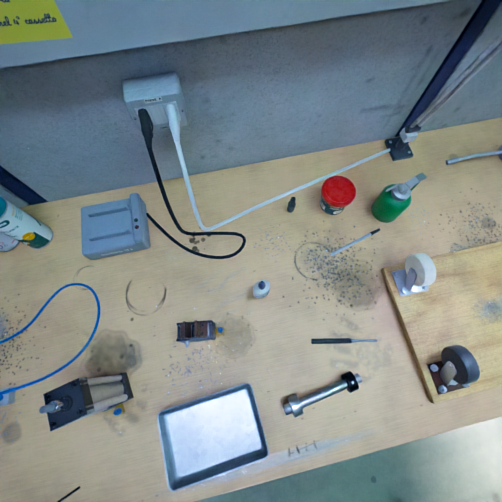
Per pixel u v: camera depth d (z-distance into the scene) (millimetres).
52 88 512
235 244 751
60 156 657
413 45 592
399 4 461
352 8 451
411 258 650
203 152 748
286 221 773
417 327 662
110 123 605
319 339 666
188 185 563
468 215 780
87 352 663
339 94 669
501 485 1314
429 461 1343
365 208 786
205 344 670
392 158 834
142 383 642
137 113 533
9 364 654
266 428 614
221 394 630
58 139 613
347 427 616
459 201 794
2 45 395
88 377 646
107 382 565
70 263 732
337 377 648
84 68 492
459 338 655
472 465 1338
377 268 731
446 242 755
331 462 595
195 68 535
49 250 743
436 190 806
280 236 758
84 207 728
